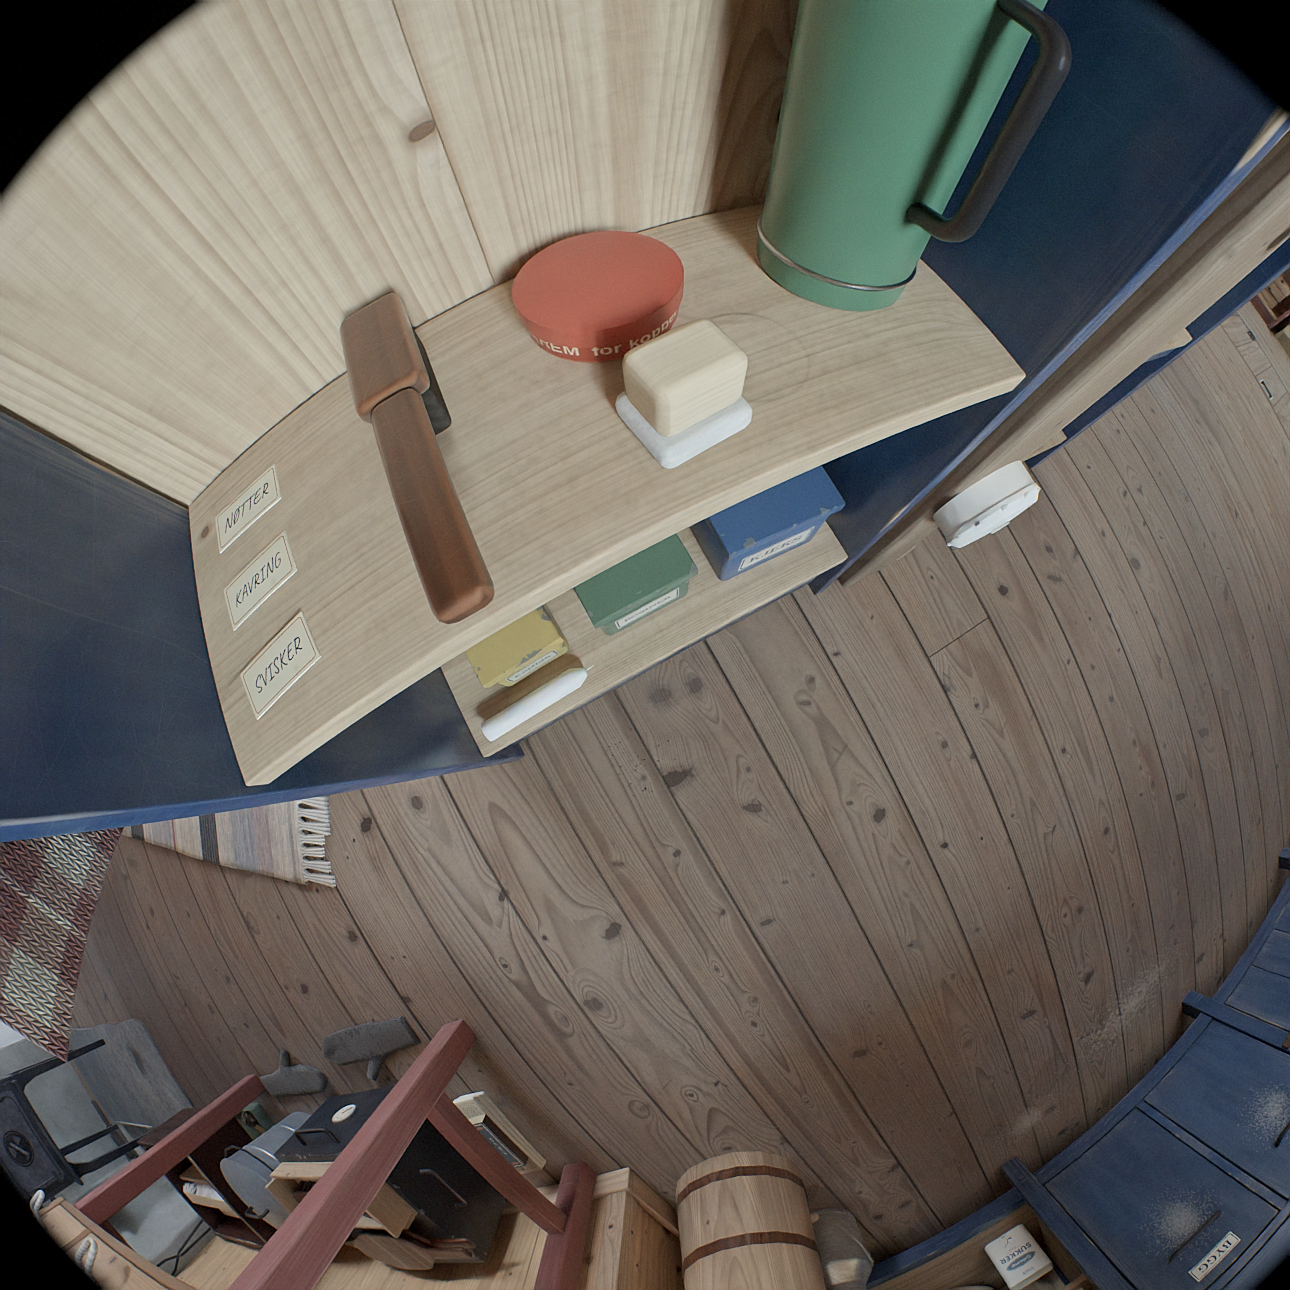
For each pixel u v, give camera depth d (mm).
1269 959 480
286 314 144
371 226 130
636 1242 463
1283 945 466
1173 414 767
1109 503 730
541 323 172
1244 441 780
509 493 190
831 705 686
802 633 695
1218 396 792
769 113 145
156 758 129
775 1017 644
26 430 64
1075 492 729
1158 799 678
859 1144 617
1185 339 289
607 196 177
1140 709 693
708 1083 631
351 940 643
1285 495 773
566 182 159
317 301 149
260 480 190
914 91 72
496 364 197
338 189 103
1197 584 721
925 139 92
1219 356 820
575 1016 641
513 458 192
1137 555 721
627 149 150
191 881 639
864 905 661
